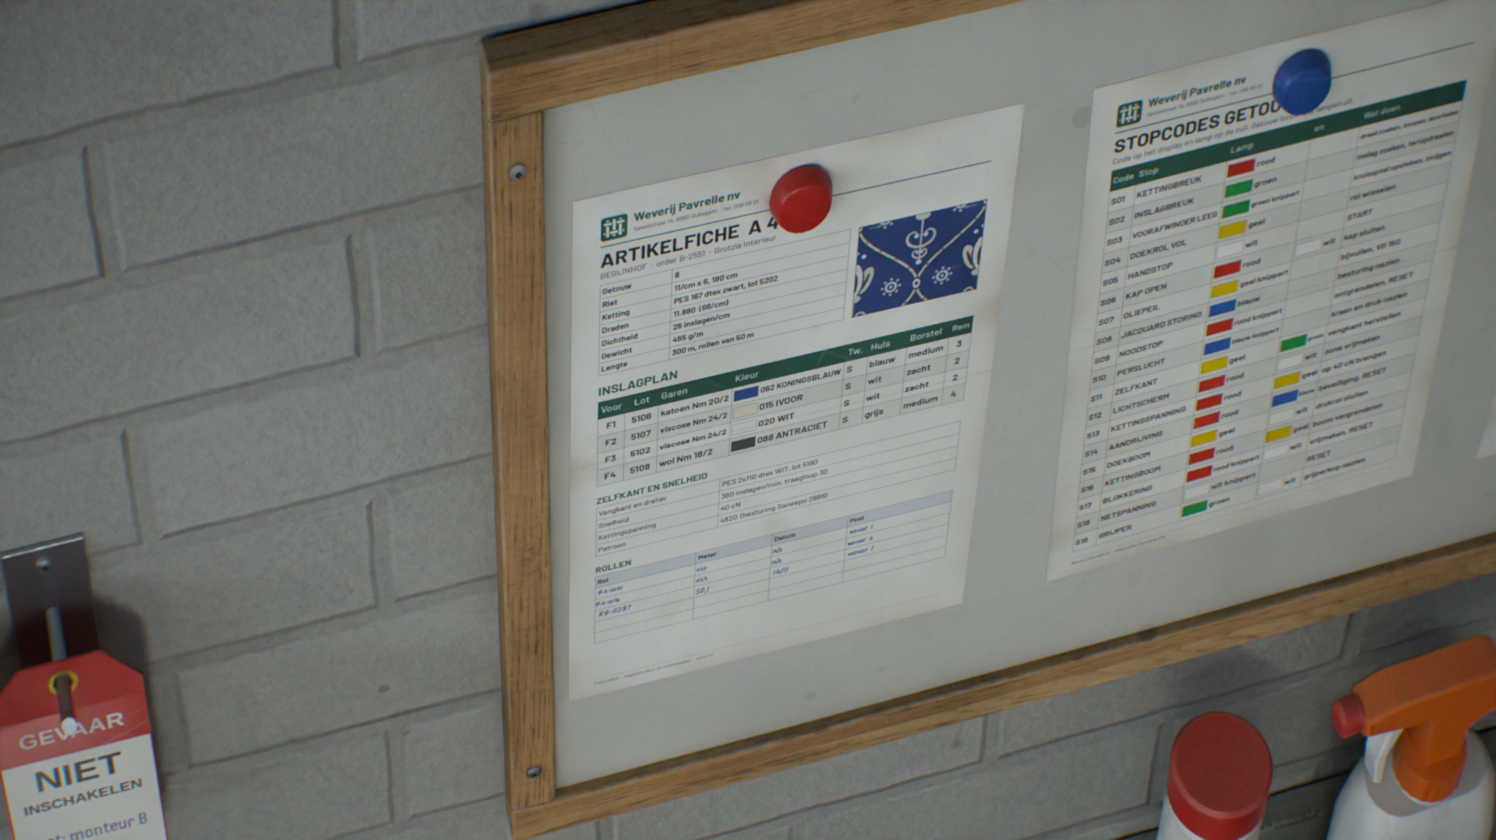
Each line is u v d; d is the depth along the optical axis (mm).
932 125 1516
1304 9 1537
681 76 1443
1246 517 1778
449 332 1534
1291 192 1618
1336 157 1611
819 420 1625
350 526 1600
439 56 1423
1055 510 1725
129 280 1454
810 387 1608
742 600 1698
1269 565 1814
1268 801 1986
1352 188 1629
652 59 1431
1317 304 1680
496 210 1462
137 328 1474
